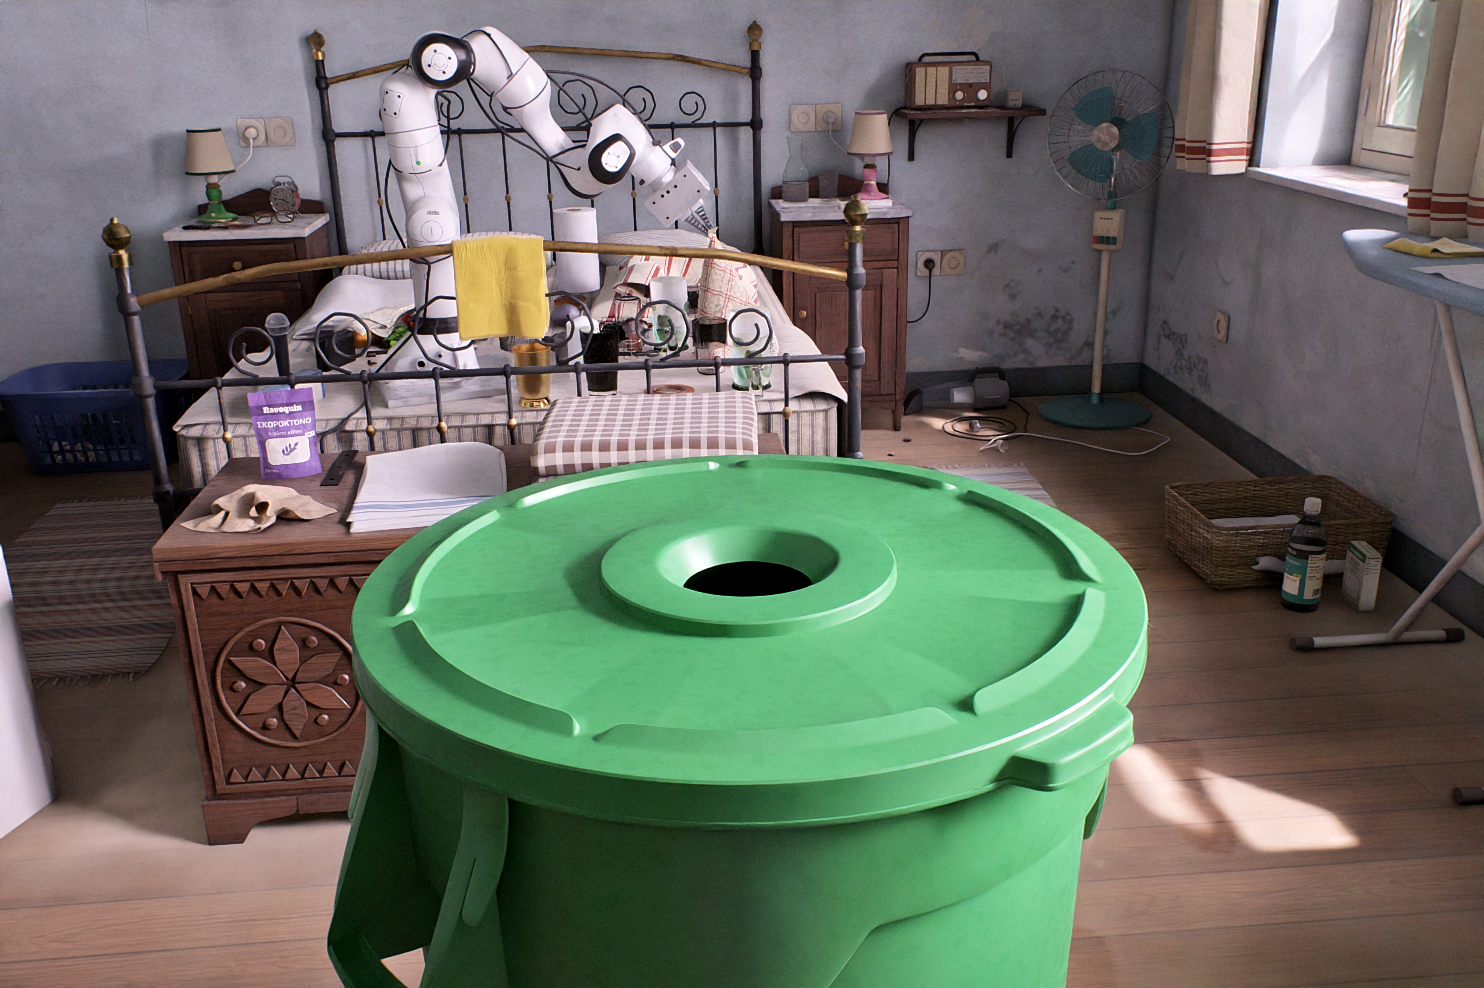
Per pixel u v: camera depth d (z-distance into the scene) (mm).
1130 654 1030
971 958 1023
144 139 4265
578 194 2921
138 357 2519
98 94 4208
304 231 4049
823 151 4469
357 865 1067
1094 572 1174
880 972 983
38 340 4448
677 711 958
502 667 1028
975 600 1129
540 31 4261
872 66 4390
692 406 2368
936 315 4697
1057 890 1097
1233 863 2183
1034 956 1089
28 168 4263
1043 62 4435
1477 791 2323
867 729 918
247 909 2122
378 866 1080
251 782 2261
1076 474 4014
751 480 1430
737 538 1260
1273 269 3810
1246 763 2469
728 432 2217
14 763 2340
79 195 4305
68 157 4263
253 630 2168
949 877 955
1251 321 3960
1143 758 2492
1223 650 2902
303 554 2120
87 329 4450
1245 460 4025
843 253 4227
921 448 4283
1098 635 1061
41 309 4415
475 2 4215
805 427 2739
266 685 2202
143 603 3242
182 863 2243
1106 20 4408
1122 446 4260
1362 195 3274
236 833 2283
